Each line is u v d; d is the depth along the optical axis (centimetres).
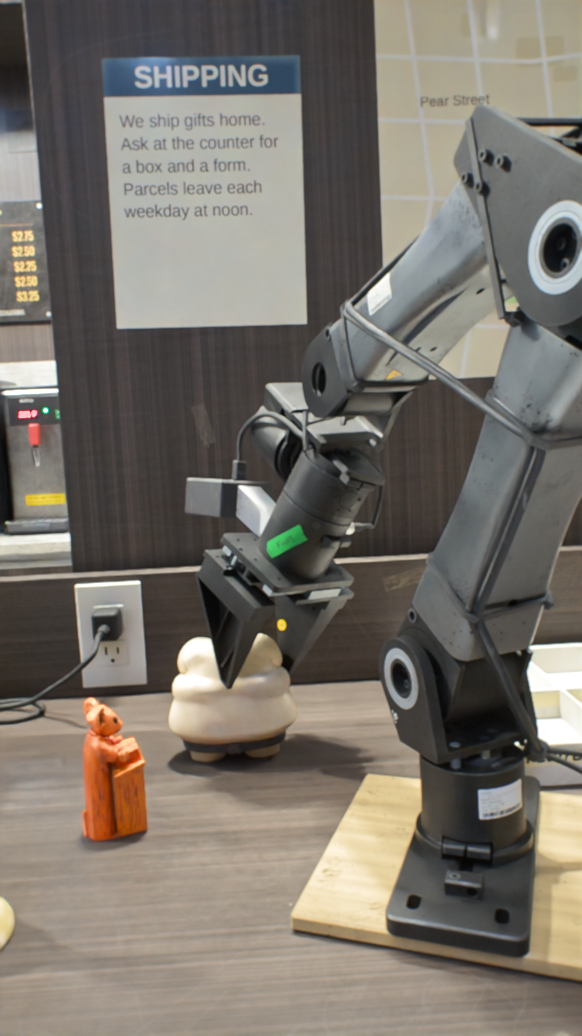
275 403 64.9
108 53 82.8
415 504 89.1
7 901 48.3
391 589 85.5
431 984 39.3
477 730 48.4
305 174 84.7
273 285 85.9
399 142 84.6
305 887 48.1
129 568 88.9
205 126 83.8
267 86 83.6
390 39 83.4
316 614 67.6
